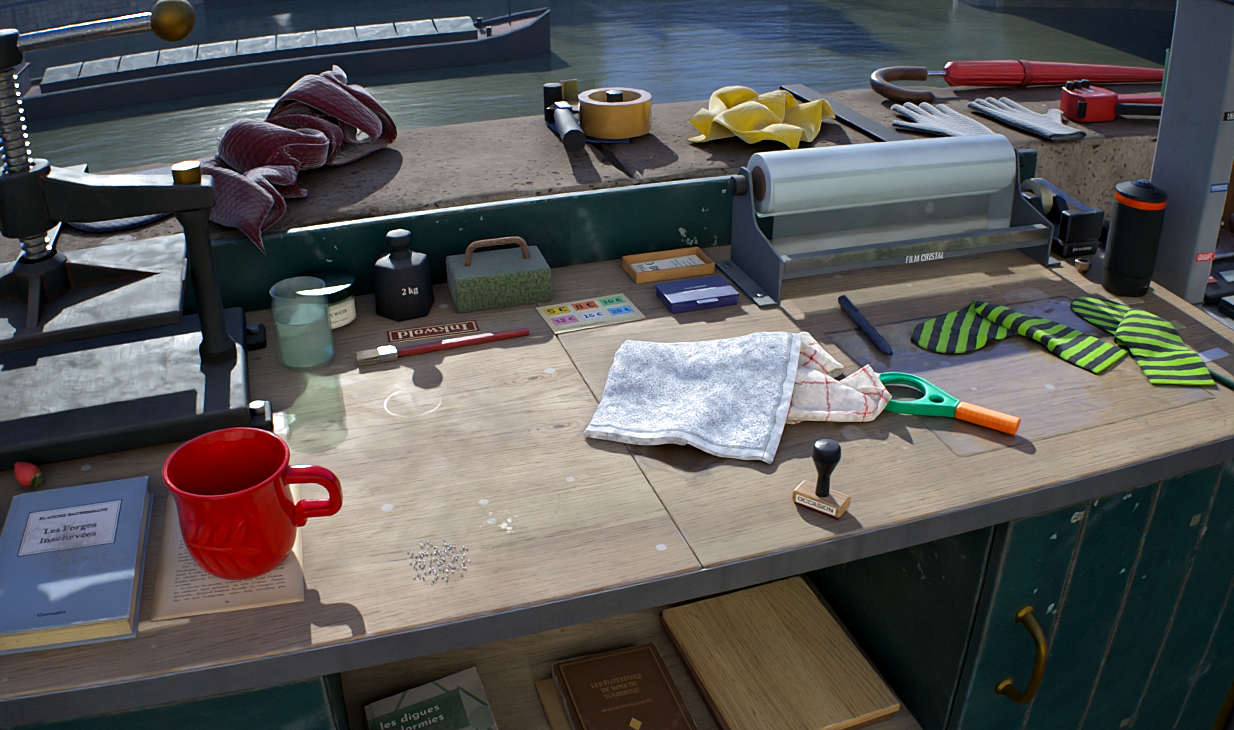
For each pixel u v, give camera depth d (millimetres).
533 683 1177
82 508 846
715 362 1025
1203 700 1200
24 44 852
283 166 1272
